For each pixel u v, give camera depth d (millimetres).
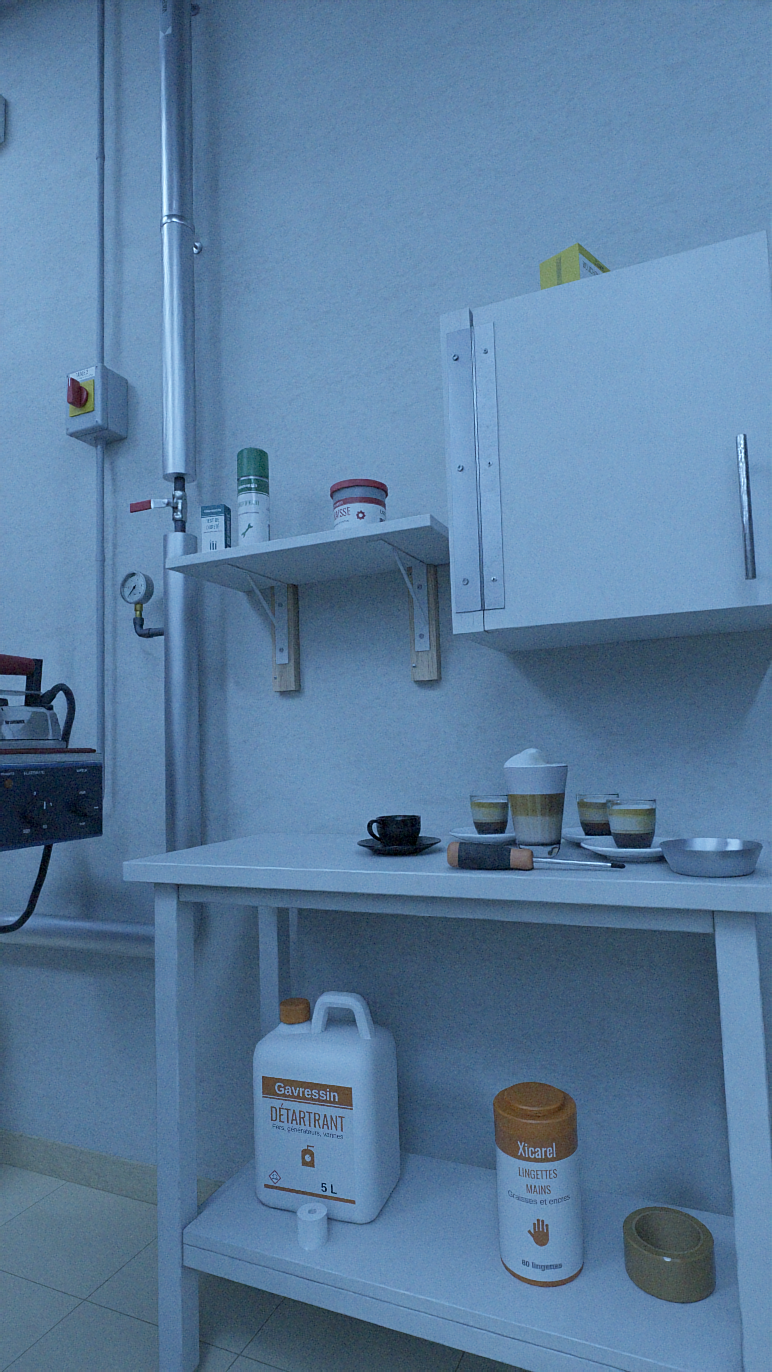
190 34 1547
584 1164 1146
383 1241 986
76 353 1698
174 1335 1014
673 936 1115
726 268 917
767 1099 748
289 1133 1055
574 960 1171
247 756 1442
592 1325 830
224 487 1505
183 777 1391
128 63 1690
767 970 1063
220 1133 1413
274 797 1411
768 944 1064
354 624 1366
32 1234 1375
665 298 945
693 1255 868
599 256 1225
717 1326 822
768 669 1086
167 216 1481
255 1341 1106
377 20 1428
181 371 1458
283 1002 1137
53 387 1721
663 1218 948
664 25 1206
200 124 1591
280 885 956
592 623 982
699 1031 1093
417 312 1354
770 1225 740
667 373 938
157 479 1577
